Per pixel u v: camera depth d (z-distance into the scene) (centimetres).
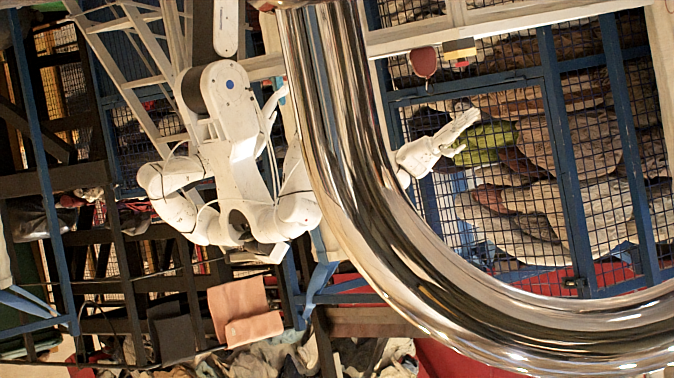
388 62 694.4
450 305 12.8
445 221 681.0
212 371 1046.0
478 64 657.3
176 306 963.7
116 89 911.5
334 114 12.6
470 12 509.8
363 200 12.6
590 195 633.7
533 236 652.2
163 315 959.1
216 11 549.4
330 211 12.8
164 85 869.0
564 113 621.1
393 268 12.7
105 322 1148.1
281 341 1053.8
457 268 12.8
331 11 12.6
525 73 629.2
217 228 566.4
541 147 633.6
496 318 12.8
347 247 12.8
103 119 923.1
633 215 648.8
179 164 558.8
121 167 944.8
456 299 12.8
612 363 13.0
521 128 637.4
